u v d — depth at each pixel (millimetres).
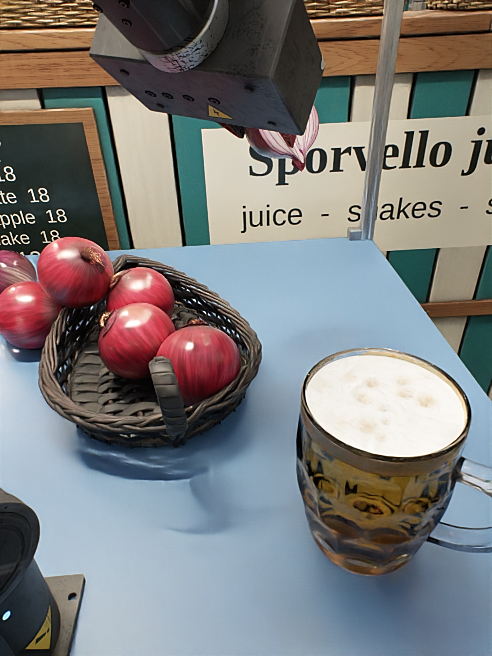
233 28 269
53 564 342
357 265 718
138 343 442
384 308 614
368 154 729
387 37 634
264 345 555
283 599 317
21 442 441
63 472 410
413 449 256
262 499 381
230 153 823
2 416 471
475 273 982
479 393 476
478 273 982
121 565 340
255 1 265
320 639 297
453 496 378
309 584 324
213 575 332
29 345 536
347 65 751
